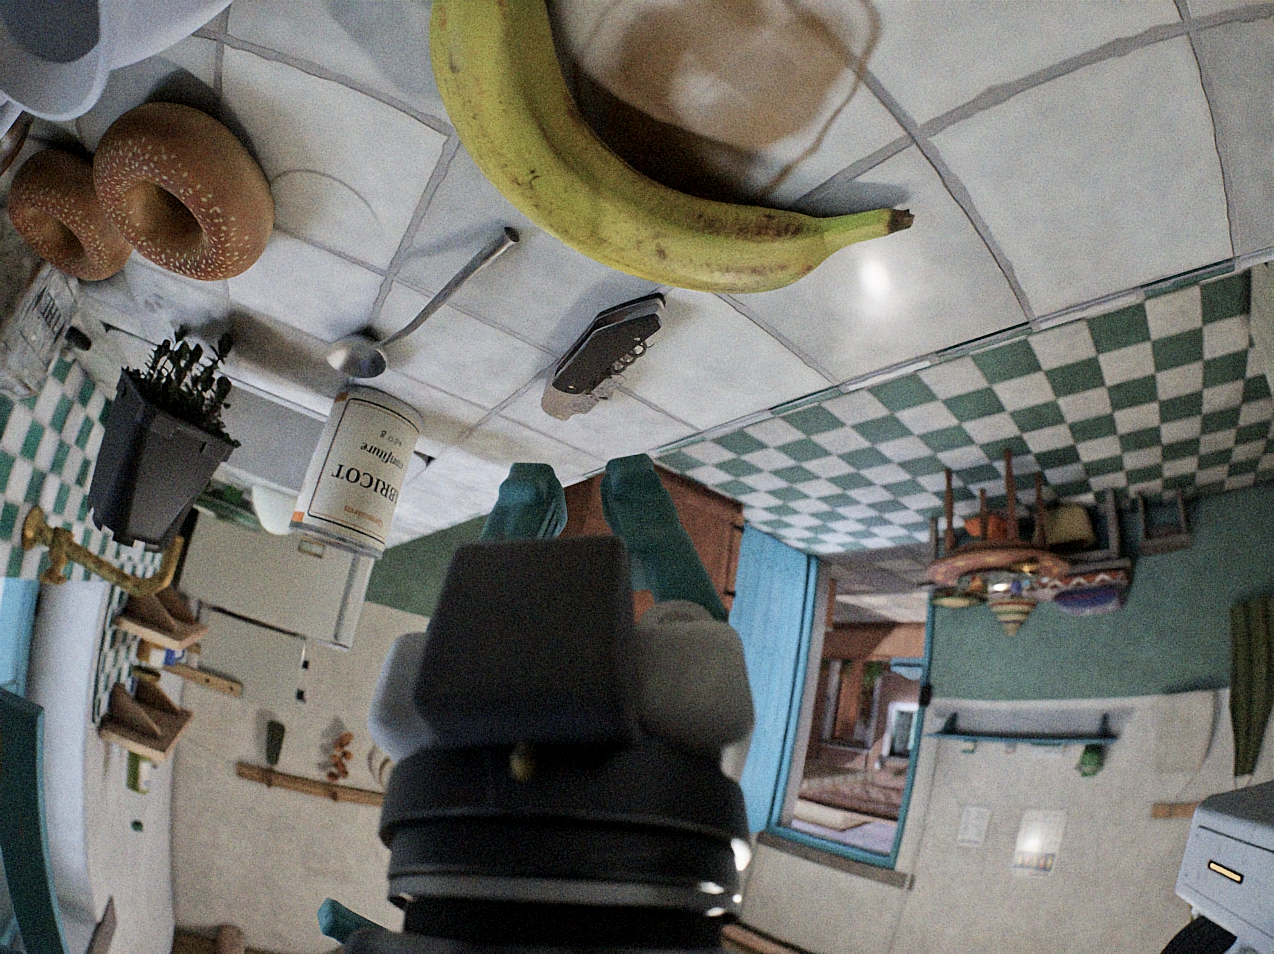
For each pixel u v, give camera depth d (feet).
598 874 0.186
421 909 0.188
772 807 10.529
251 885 4.718
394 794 0.230
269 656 4.164
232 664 3.917
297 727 5.879
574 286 0.701
